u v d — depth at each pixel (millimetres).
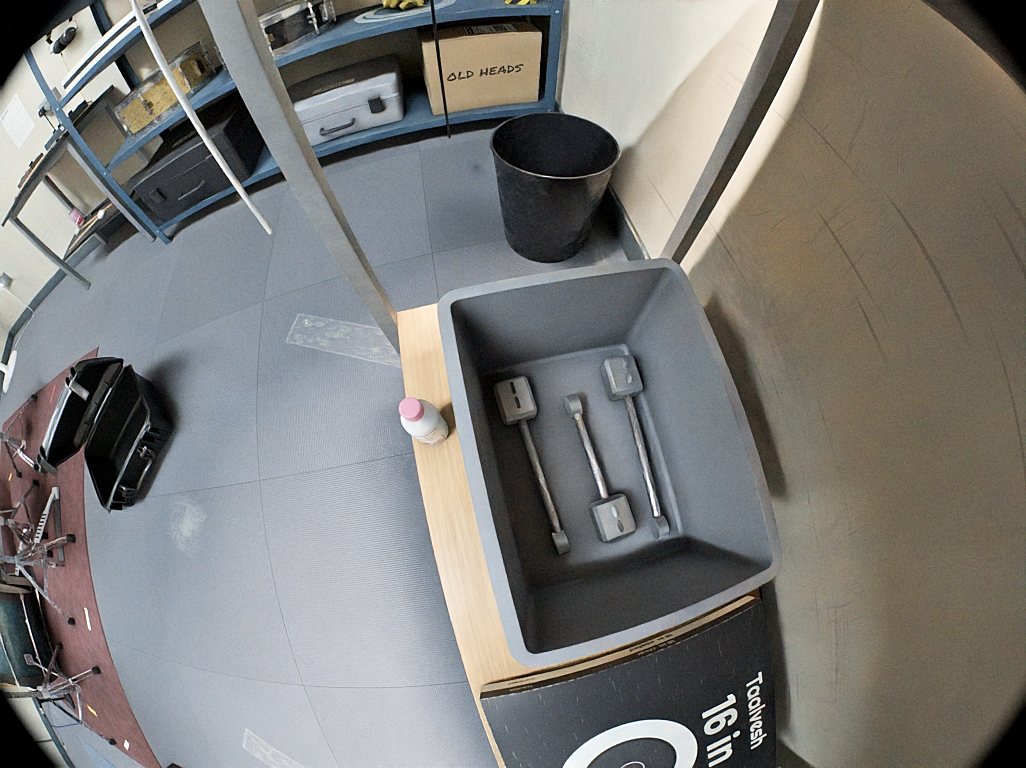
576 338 537
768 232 420
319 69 925
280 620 595
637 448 515
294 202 977
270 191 1006
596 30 605
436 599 635
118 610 516
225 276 883
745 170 416
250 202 273
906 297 229
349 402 762
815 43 184
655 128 591
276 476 702
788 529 483
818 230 329
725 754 319
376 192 975
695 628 423
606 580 450
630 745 343
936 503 204
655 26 424
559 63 884
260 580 622
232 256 909
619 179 821
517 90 946
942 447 201
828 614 366
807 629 410
